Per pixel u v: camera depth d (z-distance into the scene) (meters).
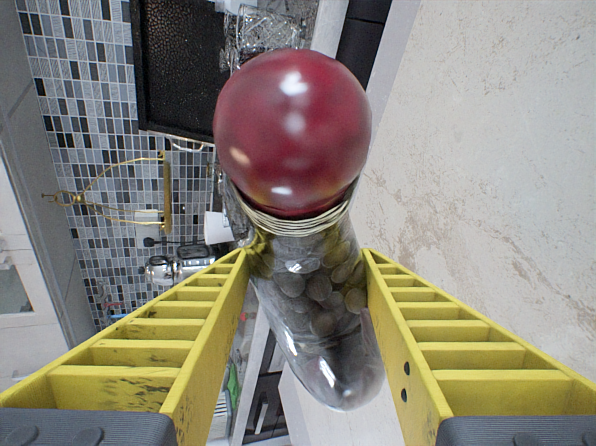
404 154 0.453
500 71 0.317
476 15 0.340
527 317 0.298
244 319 1.087
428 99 0.408
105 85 1.119
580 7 0.252
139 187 1.374
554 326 0.277
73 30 1.007
